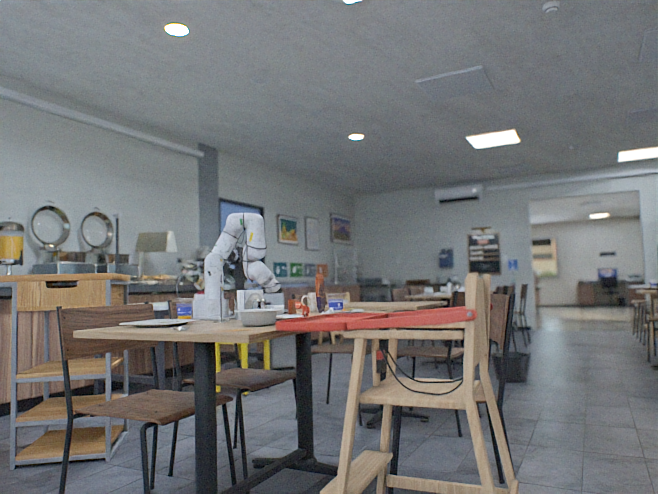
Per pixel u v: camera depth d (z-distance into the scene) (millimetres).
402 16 3597
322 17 3579
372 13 3546
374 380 1545
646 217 8318
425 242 9994
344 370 5333
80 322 2005
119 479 2416
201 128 5962
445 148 7169
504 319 1839
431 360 5846
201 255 6175
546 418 3260
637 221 15679
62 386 4108
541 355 5983
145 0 3306
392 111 5569
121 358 3140
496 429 1572
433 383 1561
